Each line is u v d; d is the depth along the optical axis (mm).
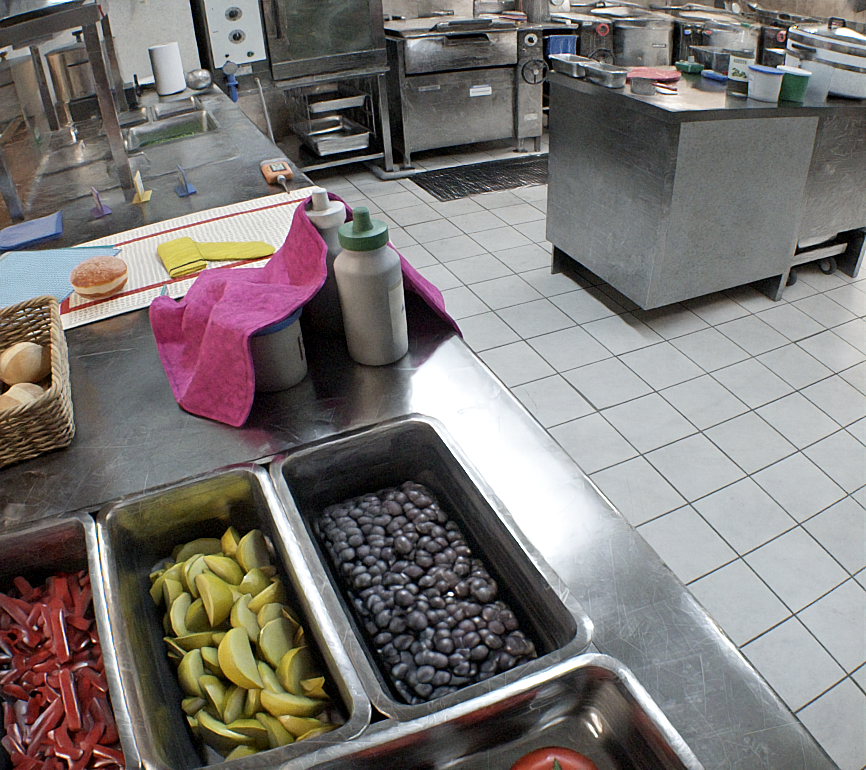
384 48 3017
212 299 754
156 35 2468
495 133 3644
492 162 3762
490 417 682
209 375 690
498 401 701
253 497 651
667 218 1912
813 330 2267
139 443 673
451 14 3688
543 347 2245
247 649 520
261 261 979
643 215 1966
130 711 424
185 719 501
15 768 413
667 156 1754
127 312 894
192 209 1190
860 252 2485
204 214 1153
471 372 742
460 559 605
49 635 528
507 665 524
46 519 583
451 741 447
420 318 834
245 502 657
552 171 2346
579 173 2195
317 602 509
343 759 401
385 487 722
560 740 487
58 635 520
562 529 561
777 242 2199
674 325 2320
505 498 593
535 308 2441
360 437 667
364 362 756
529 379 2111
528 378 2115
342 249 730
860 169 2130
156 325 790
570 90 2037
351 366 762
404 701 528
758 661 1266
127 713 423
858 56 1820
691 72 2171
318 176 3705
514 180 3507
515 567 565
